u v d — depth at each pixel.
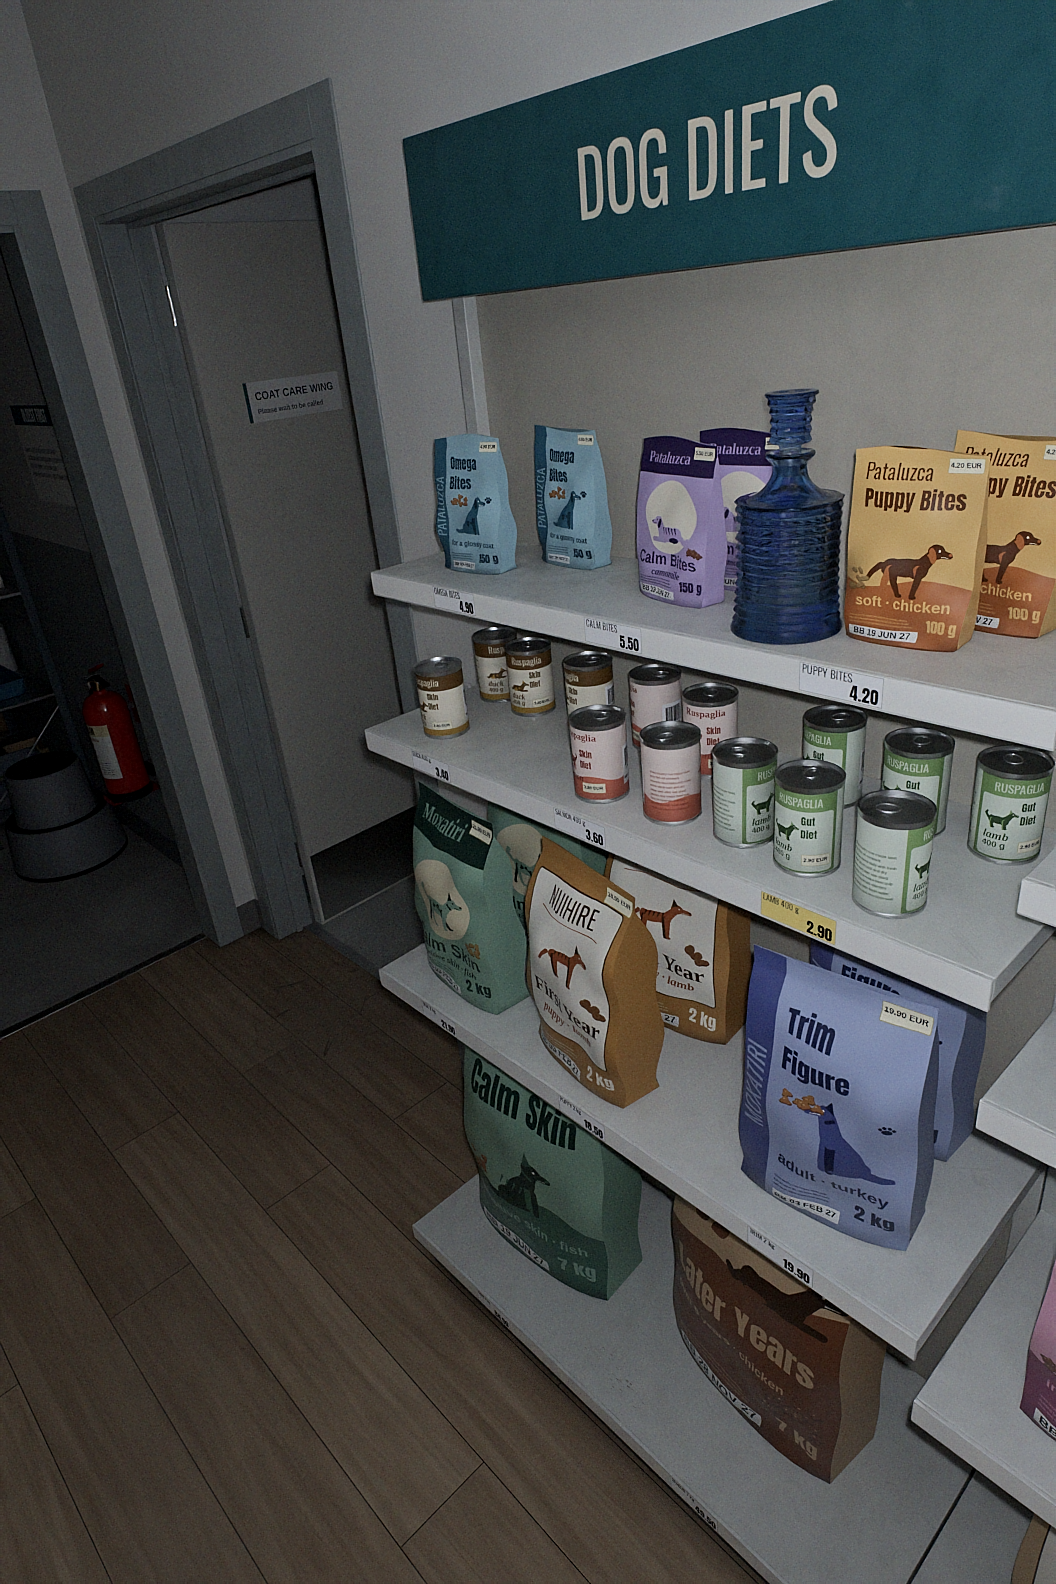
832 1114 1.075
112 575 2.610
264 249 2.487
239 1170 2.300
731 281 1.124
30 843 3.590
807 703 1.264
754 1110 1.158
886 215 0.902
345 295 1.678
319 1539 1.582
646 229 1.092
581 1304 1.760
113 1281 2.057
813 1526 1.413
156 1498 1.661
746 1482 1.473
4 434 3.318
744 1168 1.228
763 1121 1.154
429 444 1.671
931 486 0.895
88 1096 2.577
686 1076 1.396
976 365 0.965
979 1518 1.403
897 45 0.844
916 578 0.929
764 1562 1.379
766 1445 1.518
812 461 1.133
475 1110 1.775
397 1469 1.668
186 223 2.339
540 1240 1.773
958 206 0.855
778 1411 1.455
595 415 1.346
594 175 1.115
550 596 1.248
